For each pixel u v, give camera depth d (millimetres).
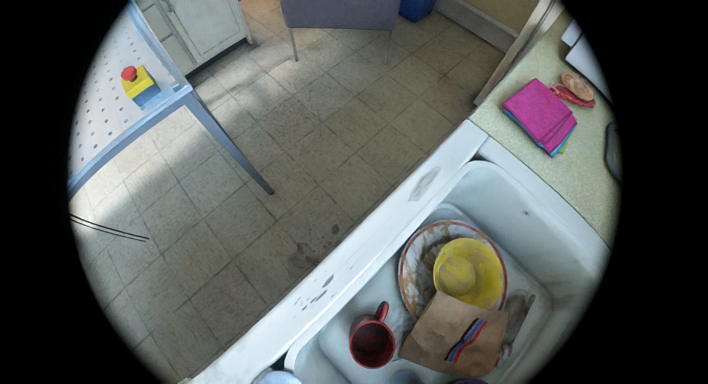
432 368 455
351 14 1367
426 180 414
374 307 508
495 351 425
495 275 467
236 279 1196
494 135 455
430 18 1960
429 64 1745
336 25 1446
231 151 874
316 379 359
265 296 1167
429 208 396
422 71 1717
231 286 1182
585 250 363
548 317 481
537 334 468
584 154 441
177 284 1179
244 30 1669
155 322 1100
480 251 490
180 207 1339
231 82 1688
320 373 387
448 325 435
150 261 1220
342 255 368
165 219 1311
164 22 1237
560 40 580
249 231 1290
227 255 1241
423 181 413
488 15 1713
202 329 1100
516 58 1155
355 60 1757
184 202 1350
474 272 507
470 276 504
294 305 341
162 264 1216
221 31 1548
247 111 1588
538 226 419
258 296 1166
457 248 509
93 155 493
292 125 1544
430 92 1643
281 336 325
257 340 322
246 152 1471
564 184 416
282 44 1831
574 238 372
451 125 1541
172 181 1400
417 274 509
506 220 479
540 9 892
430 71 1718
